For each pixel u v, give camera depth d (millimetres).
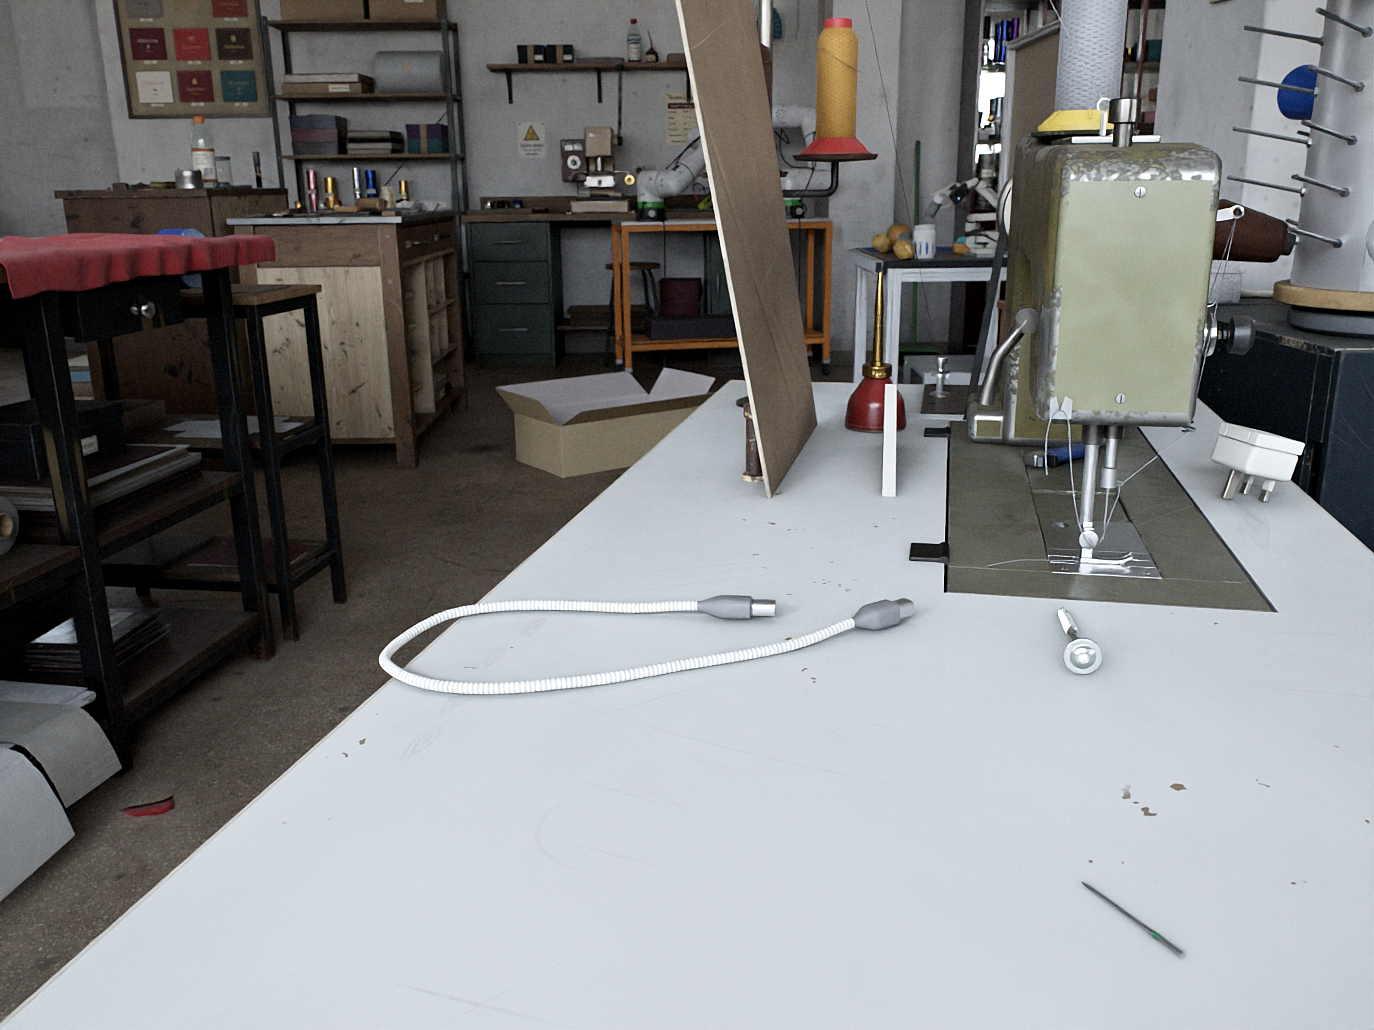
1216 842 419
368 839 427
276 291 2509
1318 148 1292
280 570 2581
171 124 6752
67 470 1876
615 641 610
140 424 2656
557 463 4104
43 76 7037
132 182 6837
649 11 6635
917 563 730
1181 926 372
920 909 382
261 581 2486
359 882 401
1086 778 465
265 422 2487
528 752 492
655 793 457
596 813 443
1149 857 410
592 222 6896
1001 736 501
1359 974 349
